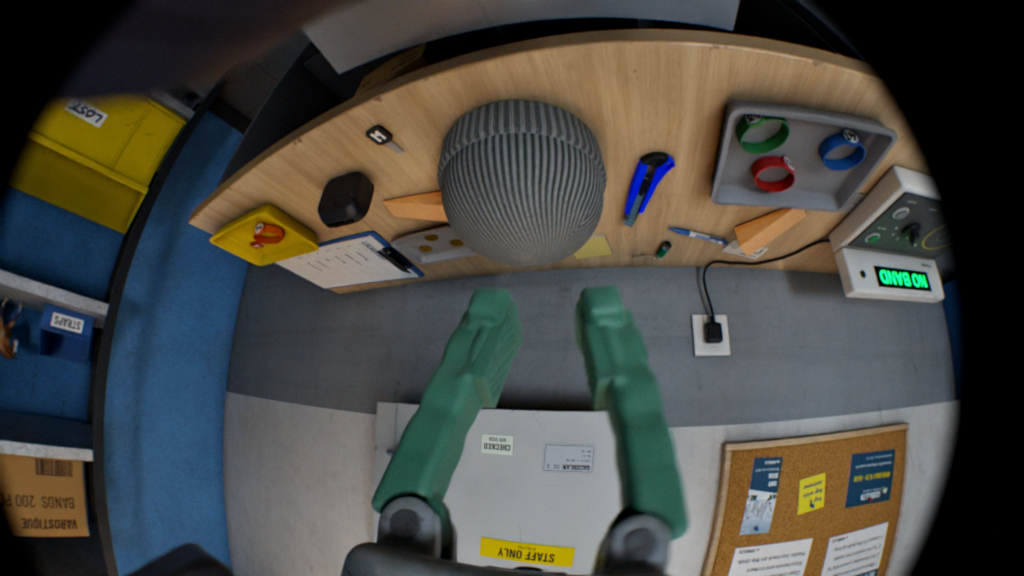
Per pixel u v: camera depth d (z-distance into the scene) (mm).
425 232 551
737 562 414
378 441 588
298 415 919
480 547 480
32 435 251
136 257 716
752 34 230
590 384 117
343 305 921
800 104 152
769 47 119
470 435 526
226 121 948
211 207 435
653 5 171
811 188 250
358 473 799
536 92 261
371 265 721
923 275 185
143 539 643
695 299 578
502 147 268
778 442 434
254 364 1061
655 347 598
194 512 891
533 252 327
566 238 311
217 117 898
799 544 357
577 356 656
